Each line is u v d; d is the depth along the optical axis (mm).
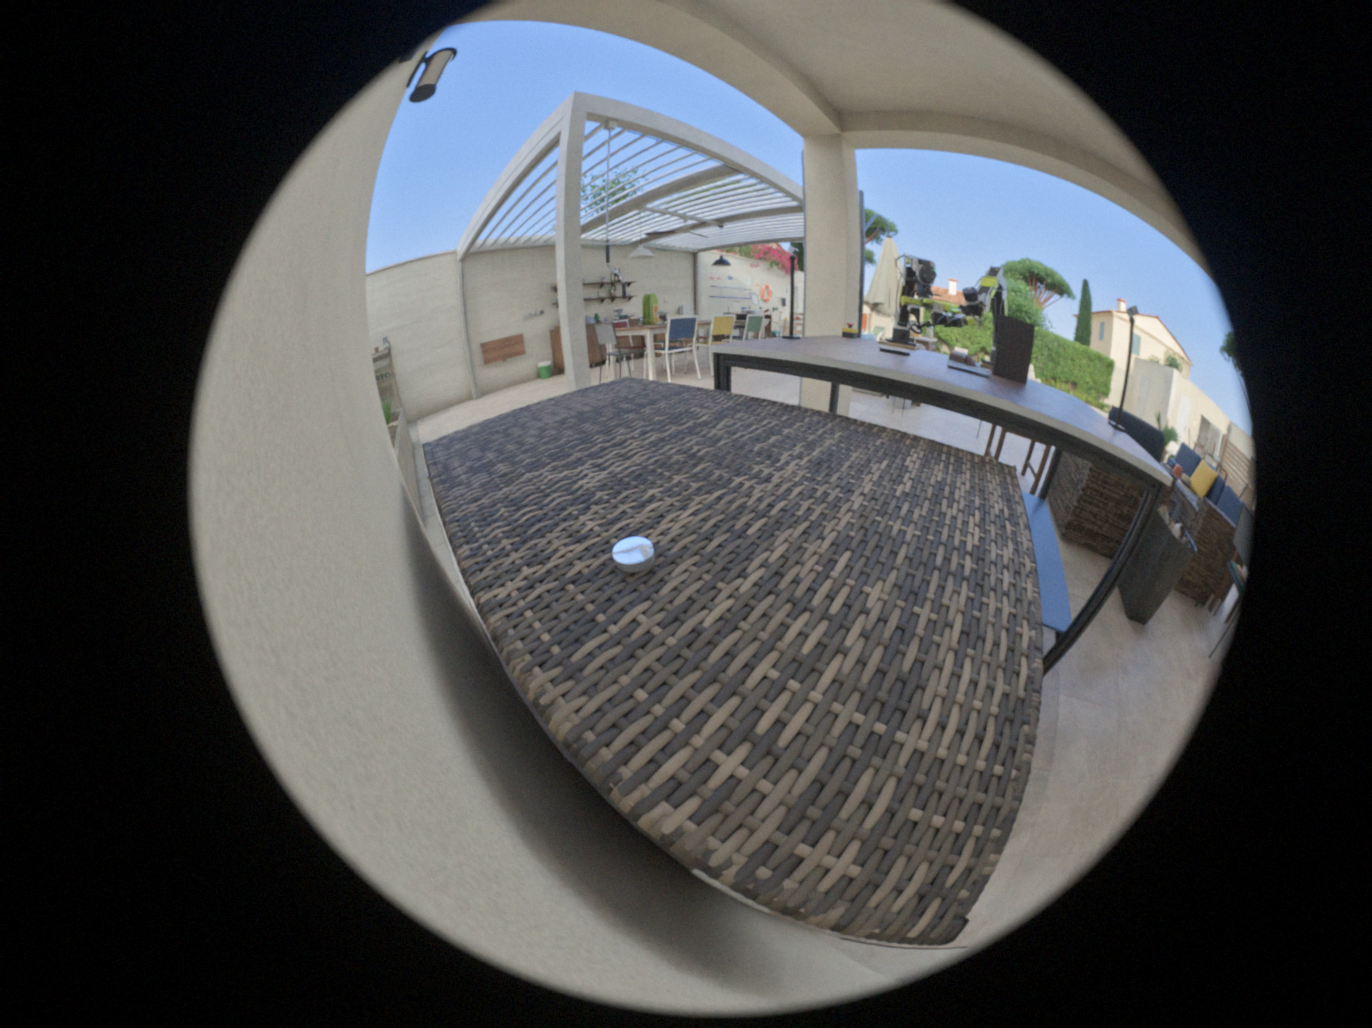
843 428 648
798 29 379
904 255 1011
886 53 404
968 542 320
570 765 558
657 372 4941
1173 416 2783
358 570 157
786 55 625
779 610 263
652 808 124
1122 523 877
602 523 384
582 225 4054
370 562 195
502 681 619
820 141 1389
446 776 100
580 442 600
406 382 3438
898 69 509
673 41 450
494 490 455
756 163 2326
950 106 656
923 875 60
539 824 154
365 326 407
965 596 252
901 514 381
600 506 403
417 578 376
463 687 289
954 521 358
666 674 210
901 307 1270
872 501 407
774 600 275
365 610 139
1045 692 574
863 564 306
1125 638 543
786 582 292
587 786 502
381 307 2617
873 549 335
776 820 117
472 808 94
